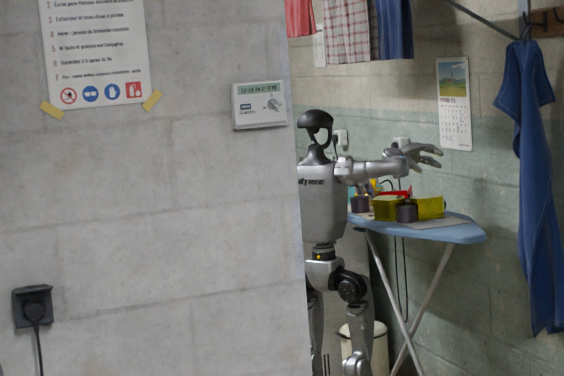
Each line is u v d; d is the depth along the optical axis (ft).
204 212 7.120
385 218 12.050
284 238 7.350
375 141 15.003
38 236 6.739
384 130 14.652
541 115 10.692
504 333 11.969
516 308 11.640
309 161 11.732
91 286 6.890
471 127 12.155
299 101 18.055
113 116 6.830
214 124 7.086
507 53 10.346
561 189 10.501
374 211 12.155
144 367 7.080
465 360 13.033
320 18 16.590
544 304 10.768
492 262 12.042
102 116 6.804
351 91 15.687
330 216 11.637
